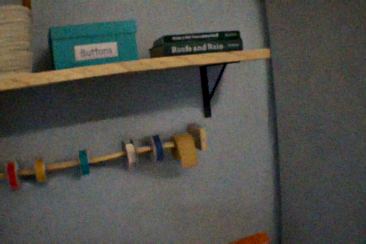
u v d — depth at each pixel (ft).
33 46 2.507
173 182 3.109
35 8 2.479
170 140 2.922
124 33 2.223
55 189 2.673
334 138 2.704
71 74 1.926
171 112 3.044
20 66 1.922
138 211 2.992
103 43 2.162
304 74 2.944
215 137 3.249
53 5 2.538
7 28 1.821
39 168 2.347
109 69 2.018
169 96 3.024
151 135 2.986
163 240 3.117
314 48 2.760
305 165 3.119
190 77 3.091
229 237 3.424
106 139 2.824
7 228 2.512
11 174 2.244
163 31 2.948
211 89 3.189
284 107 3.304
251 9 3.301
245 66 3.322
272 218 3.640
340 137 2.635
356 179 2.509
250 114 3.392
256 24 3.338
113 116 2.833
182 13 3.006
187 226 3.209
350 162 2.557
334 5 2.436
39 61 2.540
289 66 3.126
